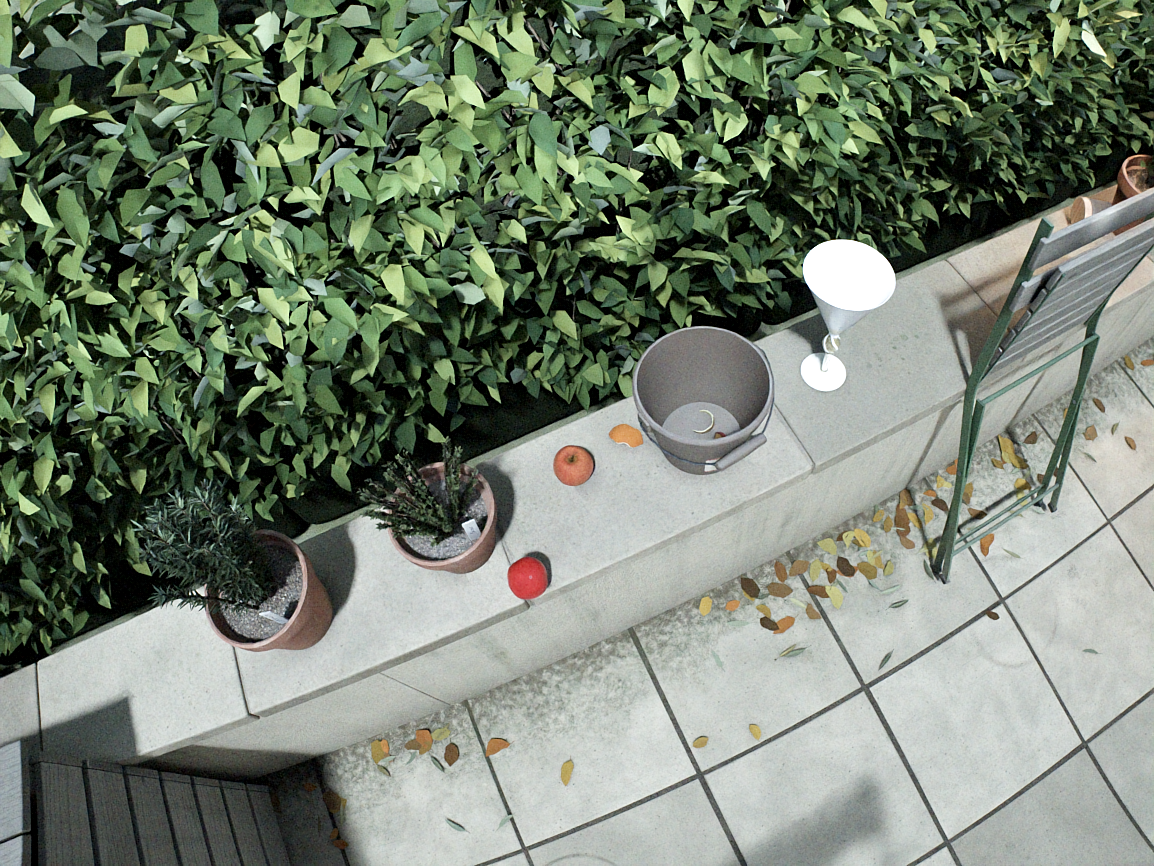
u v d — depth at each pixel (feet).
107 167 2.080
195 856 3.417
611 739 4.672
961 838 3.900
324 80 2.406
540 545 3.536
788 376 3.810
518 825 4.445
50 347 2.533
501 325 4.207
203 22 1.907
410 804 4.599
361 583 3.563
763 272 4.238
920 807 4.071
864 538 5.089
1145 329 5.141
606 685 4.869
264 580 2.985
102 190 2.191
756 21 3.372
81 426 3.359
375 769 4.747
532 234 4.006
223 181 2.957
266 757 4.389
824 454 3.551
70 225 2.092
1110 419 5.205
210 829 3.720
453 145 3.020
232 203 2.716
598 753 4.635
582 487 3.662
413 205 3.291
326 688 3.345
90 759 3.003
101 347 2.800
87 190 2.313
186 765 3.947
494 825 4.463
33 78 2.677
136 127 2.114
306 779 4.760
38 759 2.660
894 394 3.659
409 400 4.401
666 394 3.655
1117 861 3.595
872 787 4.211
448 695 4.662
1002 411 4.796
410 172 2.787
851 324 3.222
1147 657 4.193
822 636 4.803
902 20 3.228
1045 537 4.832
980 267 4.009
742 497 3.507
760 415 3.093
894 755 4.291
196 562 2.612
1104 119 4.705
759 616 4.951
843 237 4.393
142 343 2.904
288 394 3.593
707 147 3.403
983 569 4.823
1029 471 5.108
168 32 2.029
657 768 4.528
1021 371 4.220
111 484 3.733
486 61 3.044
